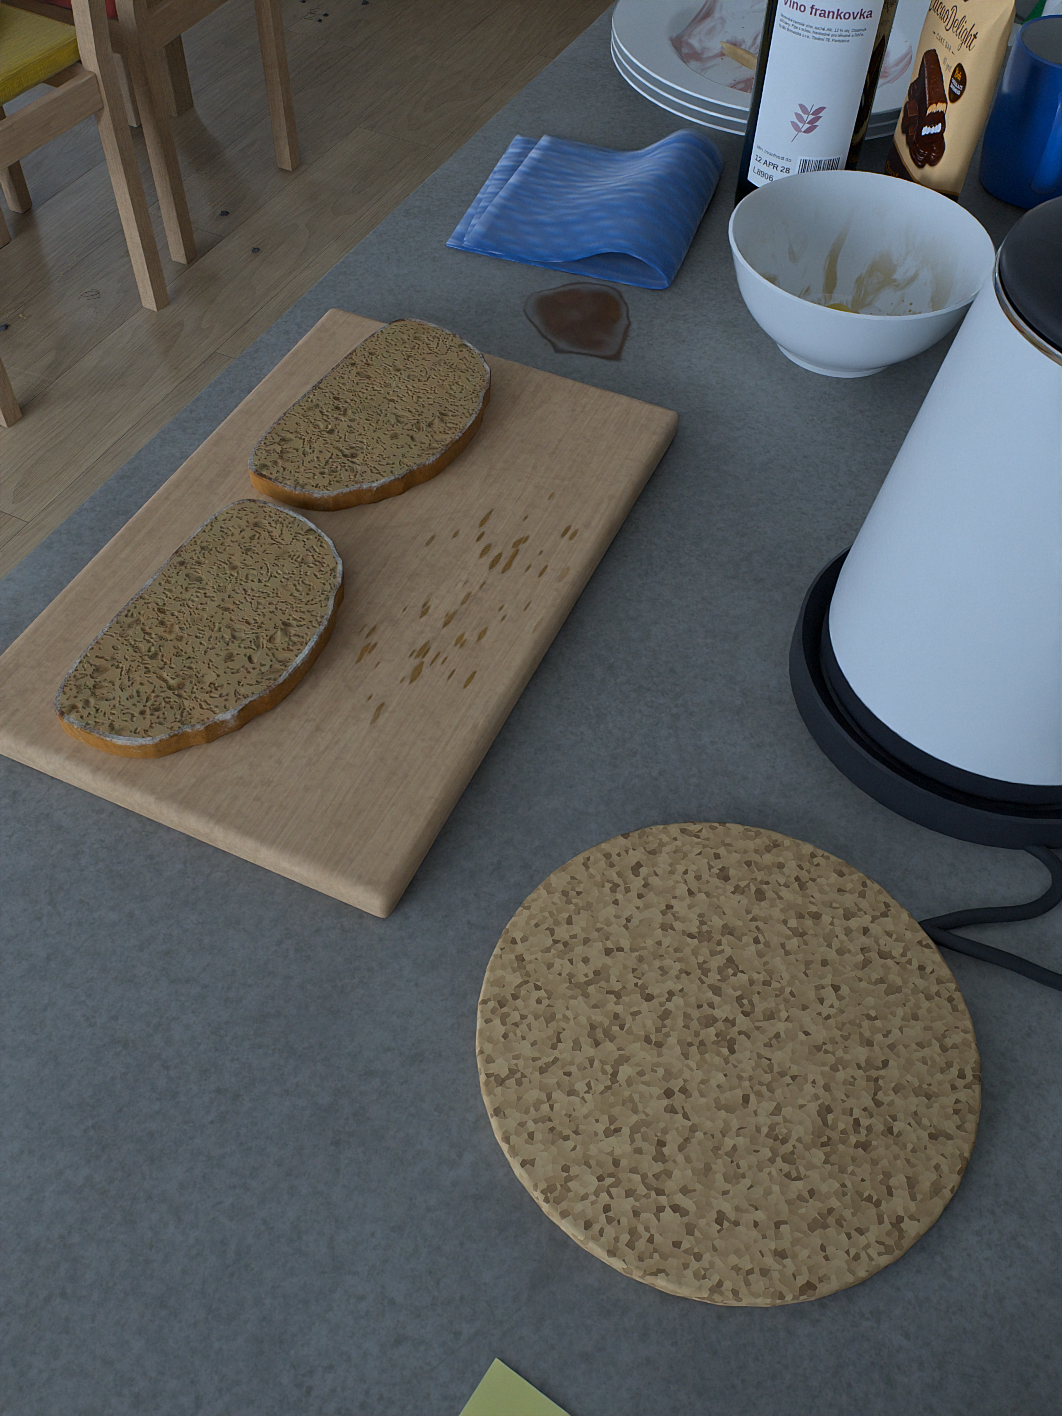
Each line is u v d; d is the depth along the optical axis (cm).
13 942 50.0
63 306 227.6
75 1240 43.2
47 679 56.2
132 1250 43.0
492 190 84.1
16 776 54.9
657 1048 47.0
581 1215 43.2
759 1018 47.9
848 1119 45.6
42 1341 41.2
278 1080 46.8
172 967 49.5
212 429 69.4
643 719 57.7
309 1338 41.5
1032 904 51.6
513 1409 40.3
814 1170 44.4
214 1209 43.9
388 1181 44.7
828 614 57.9
